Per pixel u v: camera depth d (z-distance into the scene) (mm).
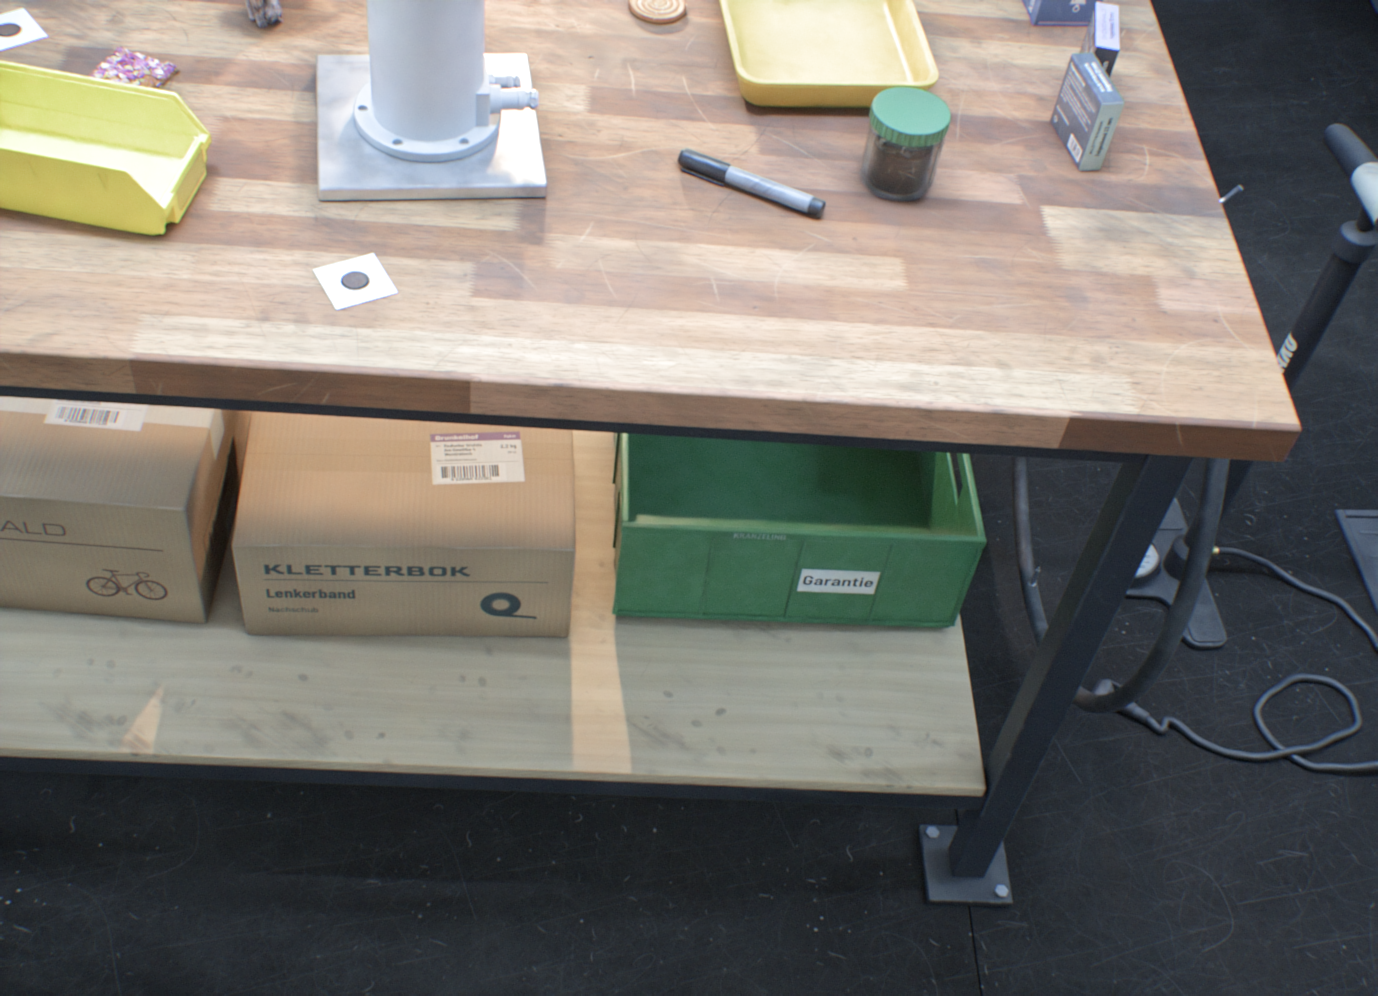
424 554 1743
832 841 1971
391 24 1308
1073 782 2061
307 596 1783
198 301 1270
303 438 1816
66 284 1268
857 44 1587
